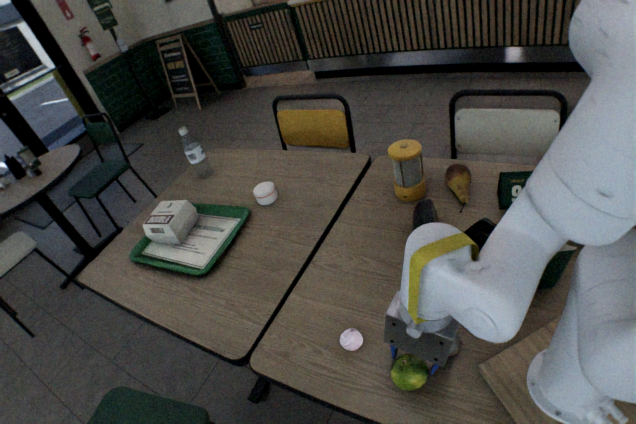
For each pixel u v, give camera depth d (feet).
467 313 1.129
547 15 8.256
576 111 0.718
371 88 11.285
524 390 1.673
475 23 9.251
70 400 5.230
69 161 6.625
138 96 15.713
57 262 8.539
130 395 3.407
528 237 1.226
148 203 9.491
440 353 1.587
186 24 13.706
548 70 9.301
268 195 3.544
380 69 11.816
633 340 0.783
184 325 2.700
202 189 4.212
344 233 3.024
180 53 13.220
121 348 5.844
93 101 14.023
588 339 0.935
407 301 1.418
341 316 2.418
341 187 3.517
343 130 4.750
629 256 0.991
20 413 5.254
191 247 3.404
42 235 9.946
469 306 1.121
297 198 3.570
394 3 9.900
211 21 13.020
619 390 0.877
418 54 10.699
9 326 7.072
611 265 1.009
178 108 15.070
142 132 14.280
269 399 4.565
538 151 3.714
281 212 3.467
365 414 1.875
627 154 0.609
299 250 3.011
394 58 11.154
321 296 2.591
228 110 13.198
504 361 1.820
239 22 12.750
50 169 6.643
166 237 3.437
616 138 0.614
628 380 0.836
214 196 4.017
